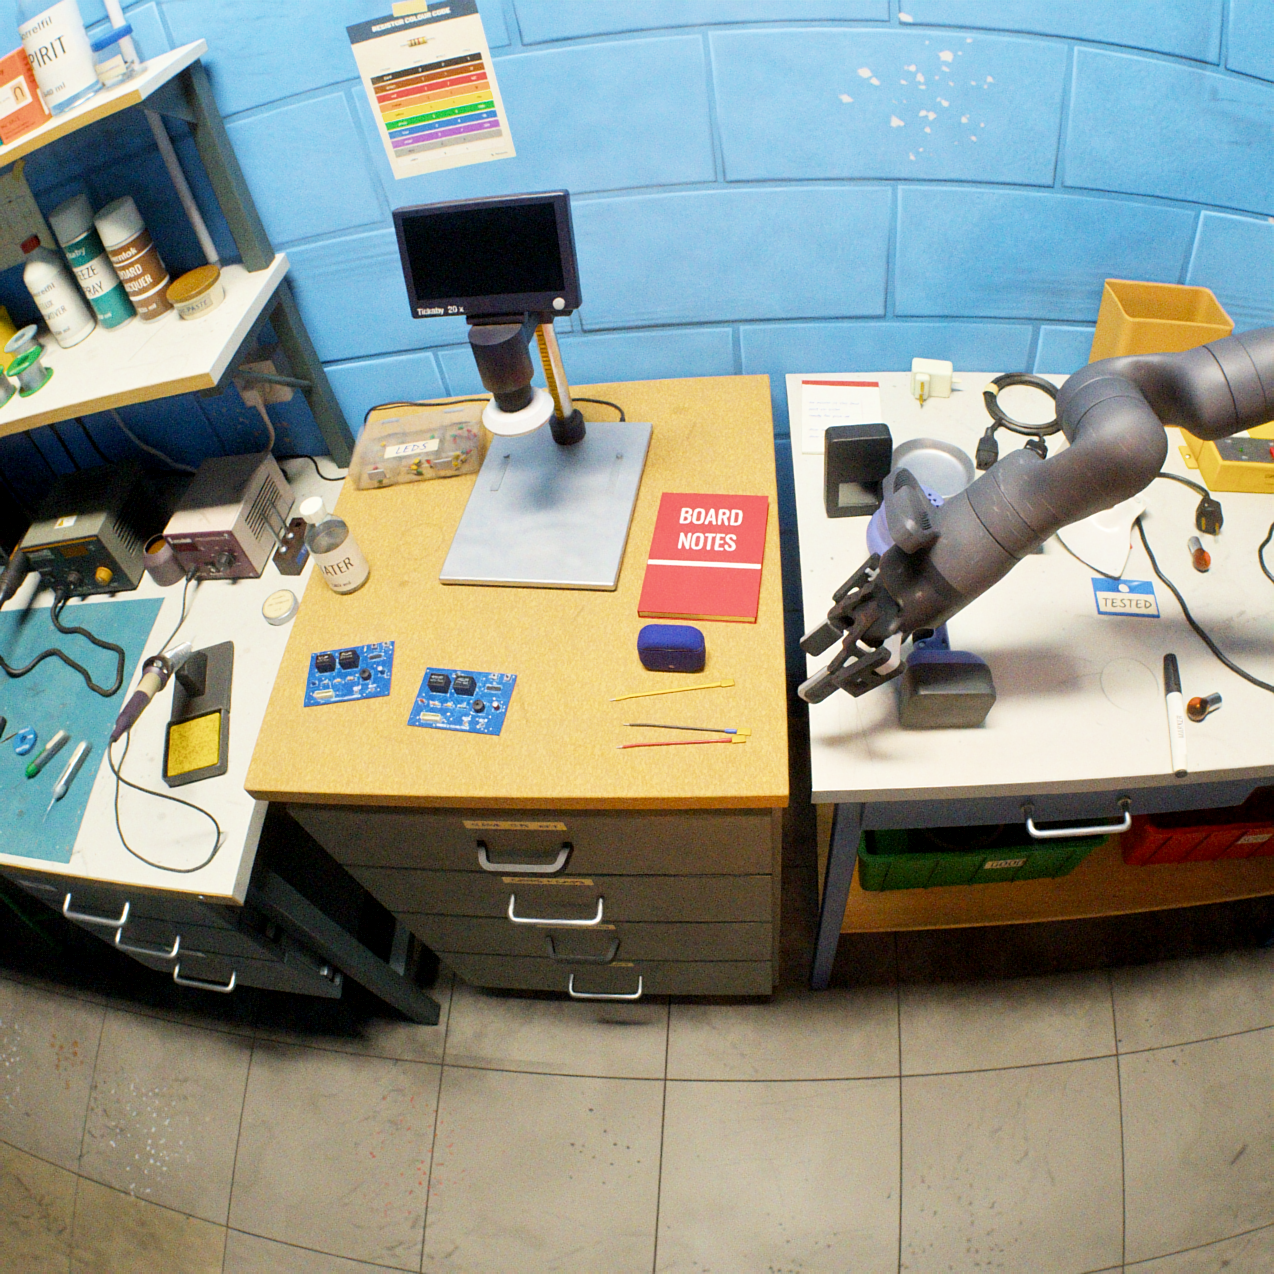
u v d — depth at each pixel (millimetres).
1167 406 576
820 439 1062
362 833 963
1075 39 719
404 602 987
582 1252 1275
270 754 891
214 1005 1599
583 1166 1367
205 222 970
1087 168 849
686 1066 1454
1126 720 797
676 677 884
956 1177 1267
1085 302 1003
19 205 903
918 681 774
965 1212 1227
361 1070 1503
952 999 1454
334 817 933
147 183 912
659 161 914
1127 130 796
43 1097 1482
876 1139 1331
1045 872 1285
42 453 1302
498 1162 1383
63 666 1120
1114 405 548
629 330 1115
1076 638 859
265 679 1054
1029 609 888
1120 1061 1326
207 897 902
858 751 822
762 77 818
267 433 1275
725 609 909
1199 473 970
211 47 768
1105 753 781
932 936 1528
